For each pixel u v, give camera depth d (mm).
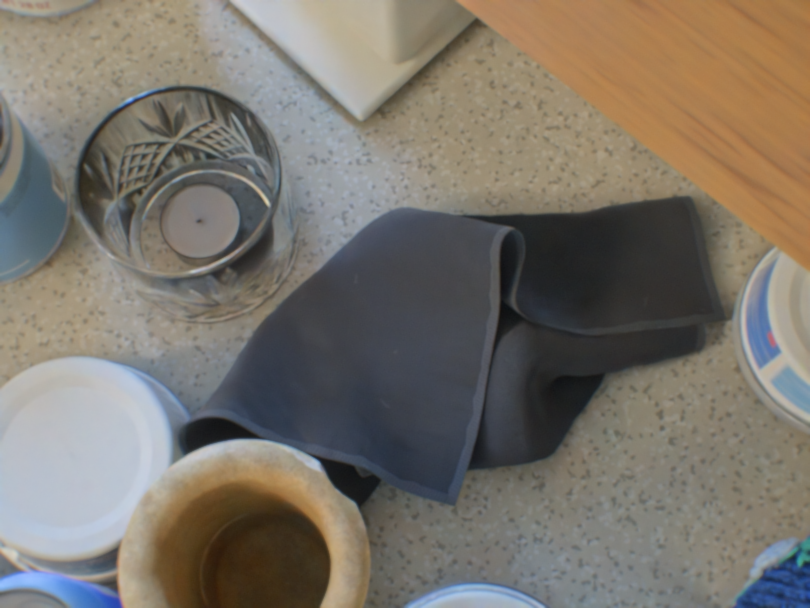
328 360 643
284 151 693
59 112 702
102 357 667
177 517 525
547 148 689
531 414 626
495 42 705
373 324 648
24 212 631
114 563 615
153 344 668
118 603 569
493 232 616
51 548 595
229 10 715
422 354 641
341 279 650
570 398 648
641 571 633
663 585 631
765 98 151
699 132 169
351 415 624
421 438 630
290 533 626
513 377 624
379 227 650
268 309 671
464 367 634
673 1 148
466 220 628
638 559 634
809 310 616
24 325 672
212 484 526
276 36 697
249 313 671
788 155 157
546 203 682
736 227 675
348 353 644
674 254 664
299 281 674
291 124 697
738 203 177
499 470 647
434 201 683
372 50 693
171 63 707
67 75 707
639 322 650
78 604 524
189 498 525
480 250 619
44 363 618
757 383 648
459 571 635
